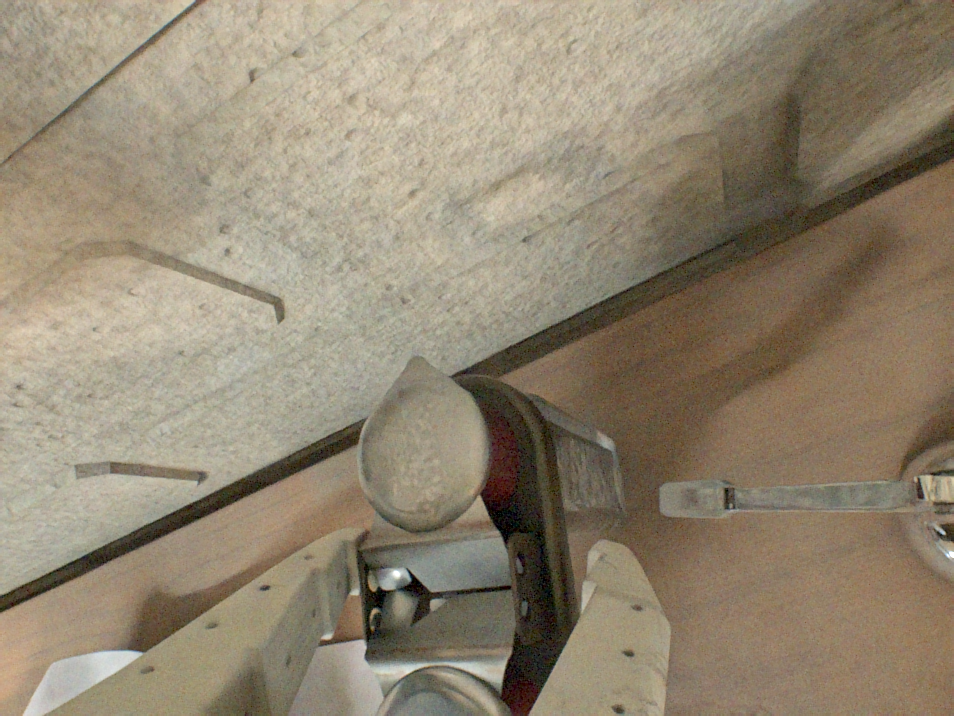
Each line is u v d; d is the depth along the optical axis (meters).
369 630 0.103
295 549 0.230
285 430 0.230
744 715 0.155
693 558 0.171
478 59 0.106
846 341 0.169
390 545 0.103
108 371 0.161
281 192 0.120
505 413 0.118
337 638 0.212
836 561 0.156
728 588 0.165
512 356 0.235
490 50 0.105
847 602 0.152
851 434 0.162
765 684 0.155
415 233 0.146
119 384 0.168
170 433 0.204
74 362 0.153
